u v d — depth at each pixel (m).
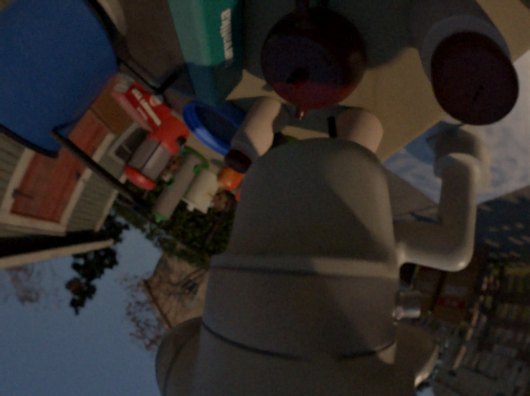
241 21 0.129
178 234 2.810
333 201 0.060
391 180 1.299
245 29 0.152
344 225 0.056
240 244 0.071
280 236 0.061
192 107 0.339
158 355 0.075
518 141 0.166
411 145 0.390
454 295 1.354
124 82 0.267
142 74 0.179
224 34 0.125
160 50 0.131
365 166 0.065
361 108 0.189
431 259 0.257
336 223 0.057
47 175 1.212
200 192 0.760
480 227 1.007
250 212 0.075
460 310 1.195
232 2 0.101
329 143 0.070
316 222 0.058
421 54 0.055
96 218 2.309
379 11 0.084
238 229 0.078
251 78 0.225
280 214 0.065
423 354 0.147
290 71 0.133
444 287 1.531
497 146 0.216
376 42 0.111
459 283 1.363
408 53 0.103
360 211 0.058
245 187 0.086
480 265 1.067
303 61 0.119
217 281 0.055
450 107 0.050
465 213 0.226
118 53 0.146
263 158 0.084
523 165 0.184
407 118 0.163
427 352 0.146
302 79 0.131
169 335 0.084
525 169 0.185
